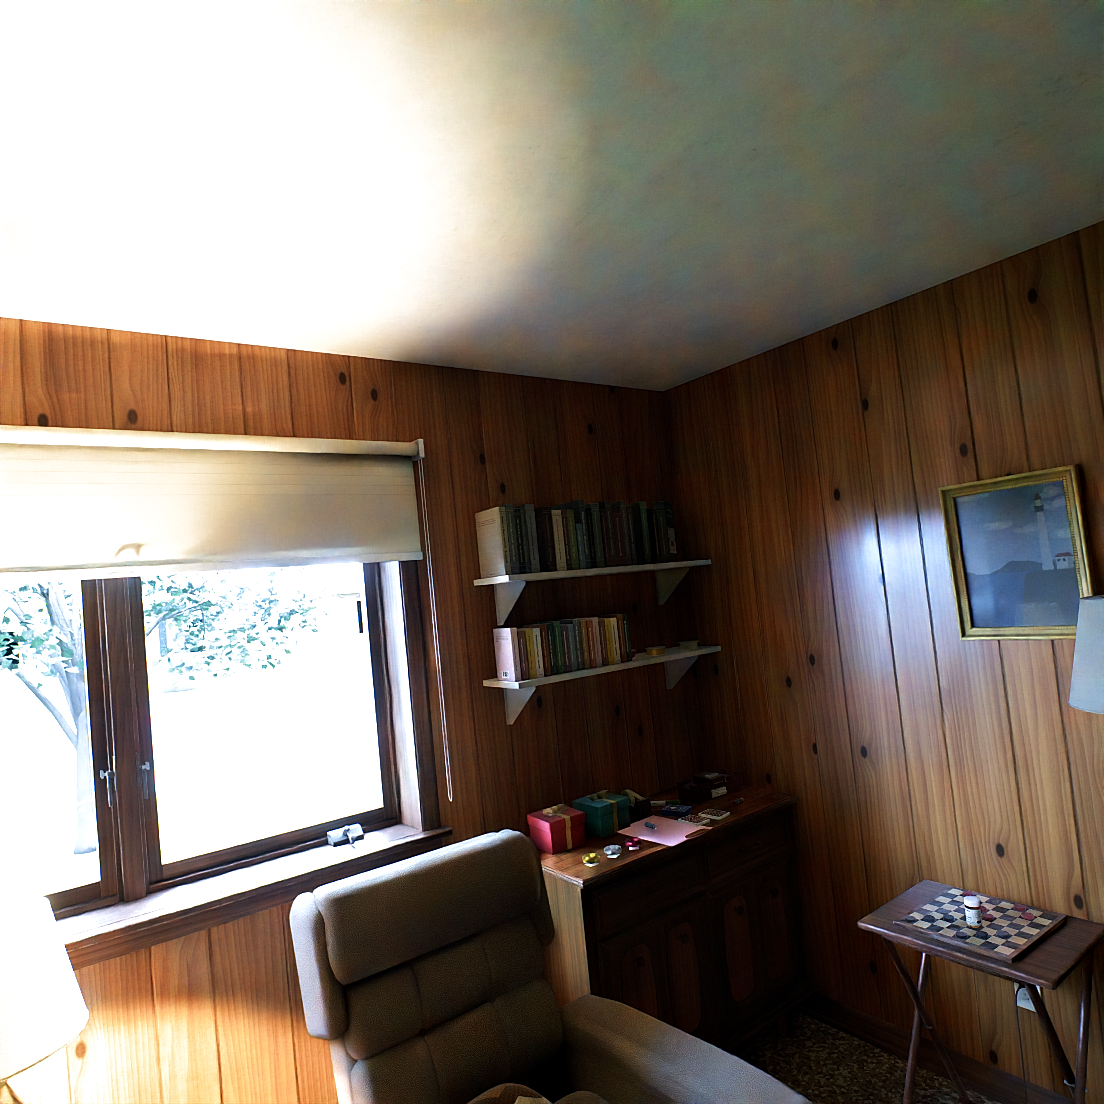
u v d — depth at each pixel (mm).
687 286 2058
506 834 1895
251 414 2144
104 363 1933
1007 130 1434
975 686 2192
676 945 2275
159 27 988
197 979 1911
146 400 1983
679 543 3133
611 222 1653
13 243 1484
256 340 2137
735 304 2231
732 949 2416
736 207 1640
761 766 2840
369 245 1648
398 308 2012
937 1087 2251
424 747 2341
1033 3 1100
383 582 2466
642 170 1456
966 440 2181
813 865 2672
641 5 1036
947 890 2104
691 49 1133
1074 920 1882
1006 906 1971
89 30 980
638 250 1806
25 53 1006
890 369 2358
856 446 2465
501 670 2416
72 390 1884
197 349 2074
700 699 3078
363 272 1777
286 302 1901
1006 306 2076
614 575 2900
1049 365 1997
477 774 2455
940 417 2239
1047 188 1685
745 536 2852
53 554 1784
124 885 1945
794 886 2654
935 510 2264
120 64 1045
